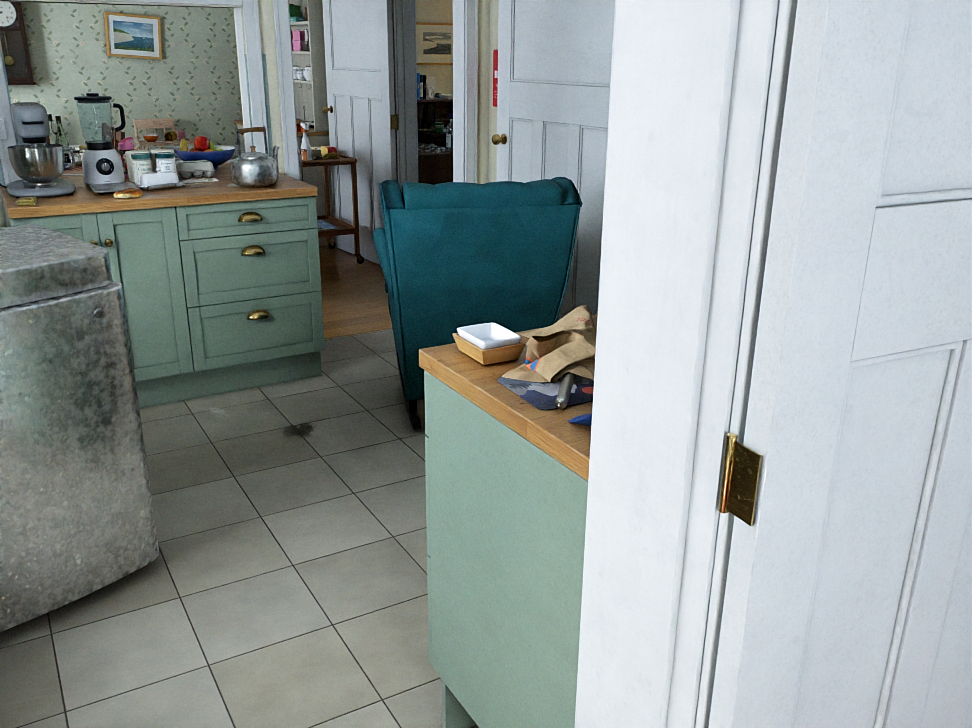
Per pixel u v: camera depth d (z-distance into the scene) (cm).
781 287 90.1
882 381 101.8
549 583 145.6
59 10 673.3
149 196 350.0
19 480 220.2
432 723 202.6
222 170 425.0
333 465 327.1
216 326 376.8
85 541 238.1
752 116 89.5
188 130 747.3
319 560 266.5
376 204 615.0
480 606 170.7
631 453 114.9
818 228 88.0
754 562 100.3
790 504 99.8
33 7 664.3
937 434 108.7
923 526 113.3
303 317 395.9
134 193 344.7
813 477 100.0
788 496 99.2
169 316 365.3
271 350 392.1
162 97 729.0
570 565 138.8
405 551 271.7
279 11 405.3
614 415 116.8
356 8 585.0
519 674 160.9
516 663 161.2
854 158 87.1
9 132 365.4
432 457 178.8
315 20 632.2
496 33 458.5
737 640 104.9
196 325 371.4
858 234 90.7
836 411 98.1
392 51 561.9
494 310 330.4
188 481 314.0
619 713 128.0
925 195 93.8
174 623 236.8
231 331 380.8
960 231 97.5
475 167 482.2
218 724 201.7
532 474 144.5
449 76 854.0
